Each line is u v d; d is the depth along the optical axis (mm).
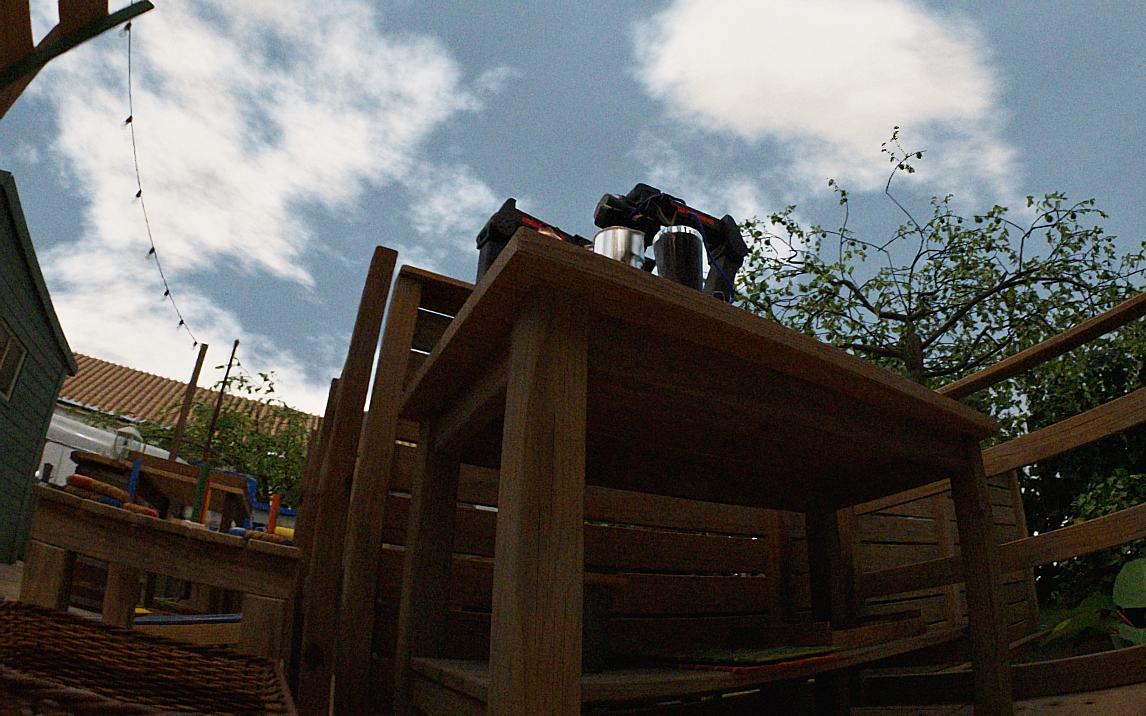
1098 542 1065
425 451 1093
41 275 3261
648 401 1080
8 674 197
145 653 571
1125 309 1083
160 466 1829
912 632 1124
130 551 673
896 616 1243
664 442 1302
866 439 1026
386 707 1028
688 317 800
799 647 938
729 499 1476
